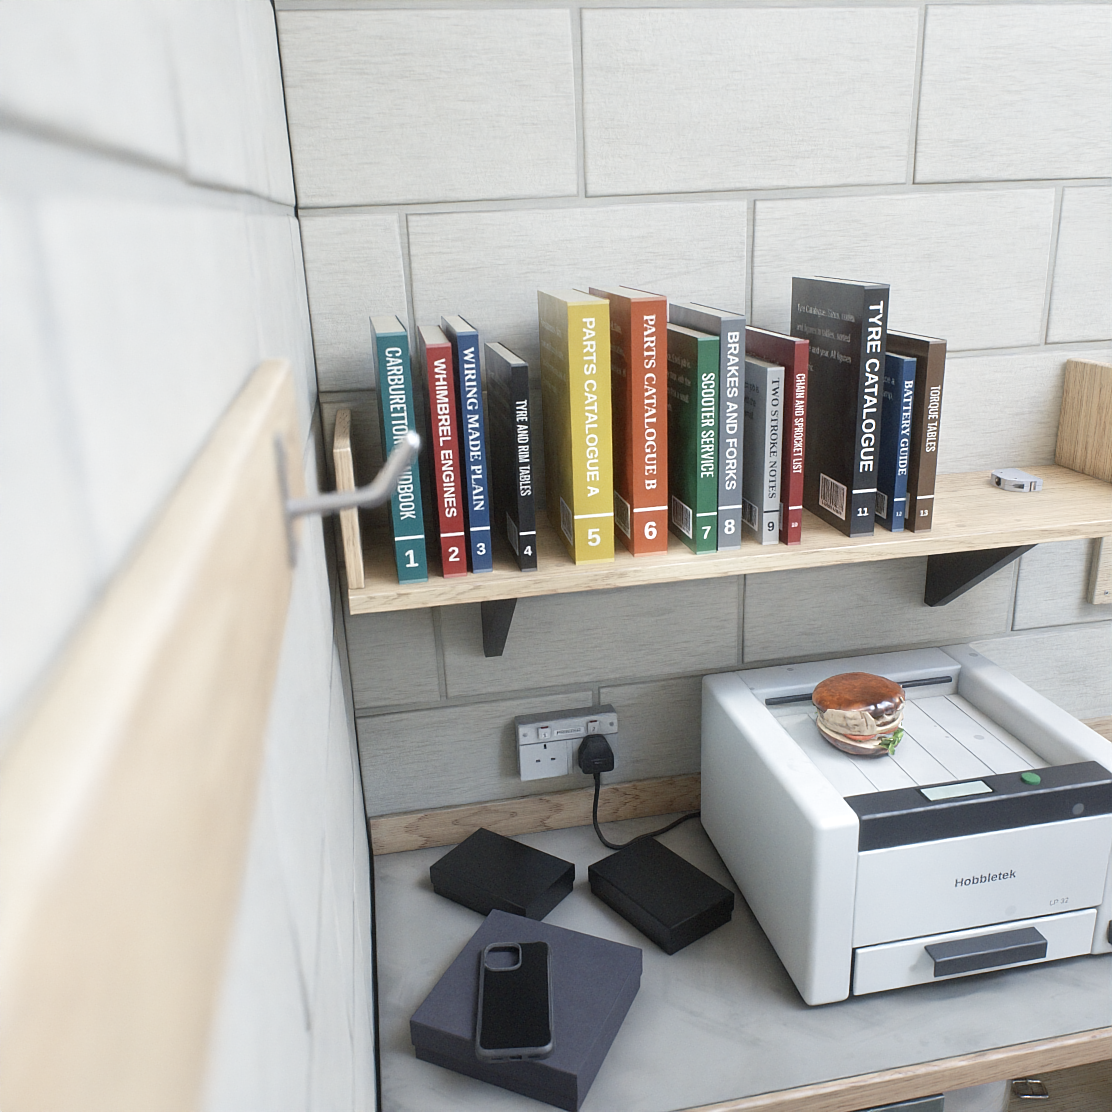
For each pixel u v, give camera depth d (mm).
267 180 818
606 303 1068
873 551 1189
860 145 1311
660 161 1270
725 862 1403
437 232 1245
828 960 1136
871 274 1366
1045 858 1151
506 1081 1069
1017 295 1417
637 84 1236
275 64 1071
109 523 243
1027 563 1557
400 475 463
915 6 1272
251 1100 358
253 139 727
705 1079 1075
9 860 124
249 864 404
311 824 662
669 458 1235
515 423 1083
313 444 1091
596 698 1491
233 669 275
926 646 1573
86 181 267
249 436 376
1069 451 1469
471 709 1454
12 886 120
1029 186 1374
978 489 1390
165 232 354
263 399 453
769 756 1213
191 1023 187
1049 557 1561
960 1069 1084
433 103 1199
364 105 1186
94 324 247
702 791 1480
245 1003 365
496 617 1238
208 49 514
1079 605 1599
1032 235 1393
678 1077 1079
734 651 1508
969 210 1365
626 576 1139
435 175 1224
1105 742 1213
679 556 1169
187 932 191
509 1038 1054
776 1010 1164
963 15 1284
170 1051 171
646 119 1251
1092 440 1420
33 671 182
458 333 1055
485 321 1289
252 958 389
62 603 202
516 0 1185
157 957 168
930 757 1281
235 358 510
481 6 1180
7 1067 105
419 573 1115
